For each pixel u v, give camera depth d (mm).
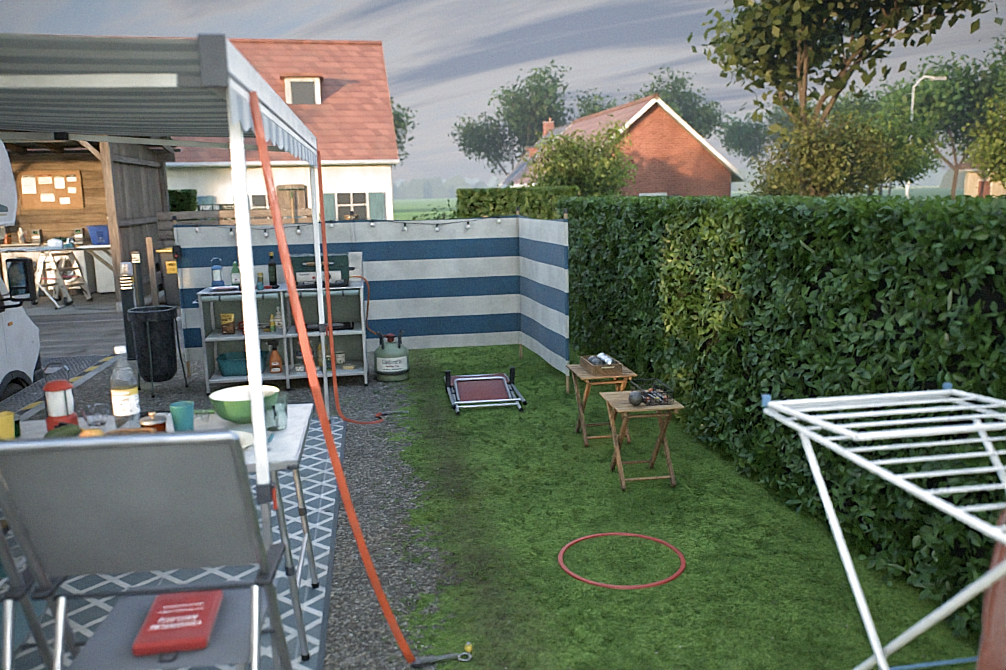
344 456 4809
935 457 1800
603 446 4881
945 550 2921
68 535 1785
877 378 3147
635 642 2759
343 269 6423
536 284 6805
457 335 7394
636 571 3272
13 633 1875
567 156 20696
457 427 5351
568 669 2612
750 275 4136
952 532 2736
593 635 2809
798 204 3673
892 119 26182
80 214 13874
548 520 3801
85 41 1945
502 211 14834
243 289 2270
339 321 6916
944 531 2807
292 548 3555
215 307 6734
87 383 6918
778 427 3941
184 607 2081
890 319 3096
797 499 3809
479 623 2905
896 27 20432
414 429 5329
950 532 2737
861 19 20127
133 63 2242
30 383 6984
